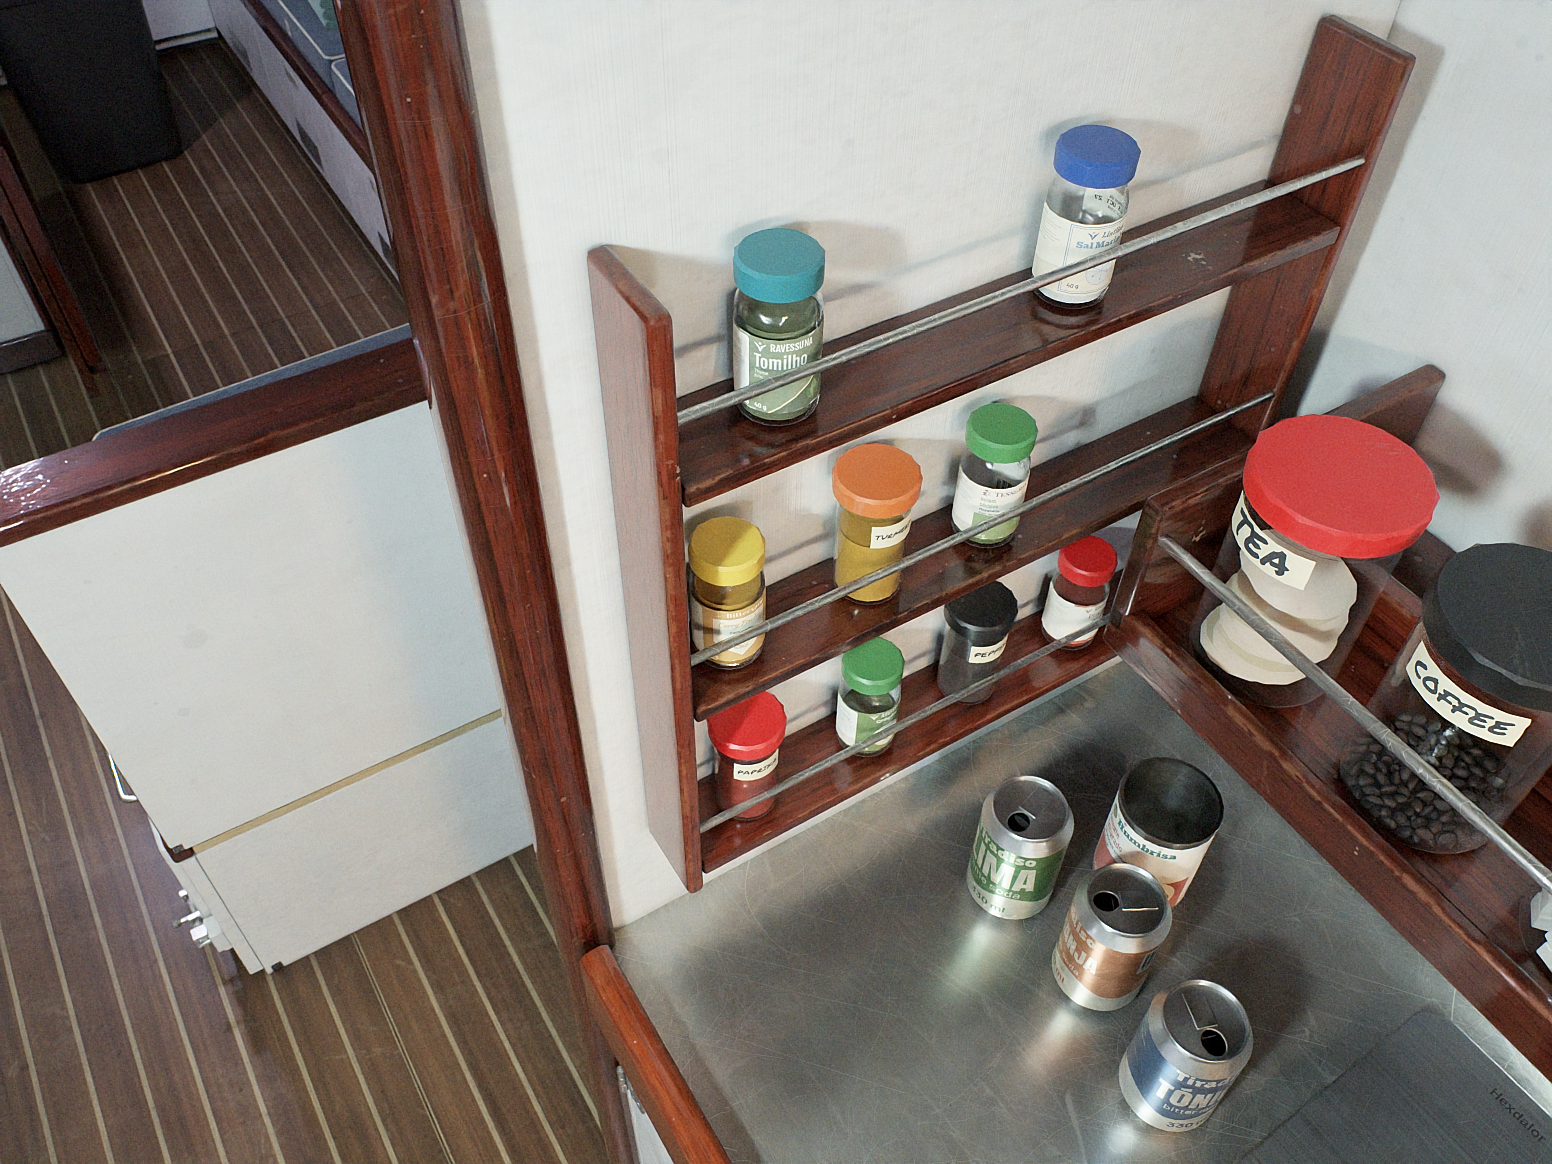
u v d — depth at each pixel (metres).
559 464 0.630
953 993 0.946
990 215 0.681
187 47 3.895
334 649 1.568
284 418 1.327
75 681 1.393
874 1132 0.878
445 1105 1.801
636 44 0.506
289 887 1.819
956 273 0.696
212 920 1.818
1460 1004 0.946
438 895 2.018
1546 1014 0.628
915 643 0.936
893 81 0.587
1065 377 0.817
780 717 0.819
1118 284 0.714
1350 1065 0.915
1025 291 0.640
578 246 0.553
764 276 0.565
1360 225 0.835
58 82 3.180
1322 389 0.914
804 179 0.596
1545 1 0.684
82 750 2.189
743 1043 0.918
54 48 3.126
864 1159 0.866
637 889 0.951
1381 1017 0.939
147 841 2.074
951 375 0.658
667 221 0.570
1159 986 0.952
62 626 1.339
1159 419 0.899
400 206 0.492
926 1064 0.910
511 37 0.477
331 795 1.740
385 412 1.368
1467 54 0.732
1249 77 0.722
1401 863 0.681
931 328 0.620
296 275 3.121
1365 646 0.809
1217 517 0.771
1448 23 0.734
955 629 0.883
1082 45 0.636
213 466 1.298
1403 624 0.774
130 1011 1.884
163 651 1.430
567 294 0.566
